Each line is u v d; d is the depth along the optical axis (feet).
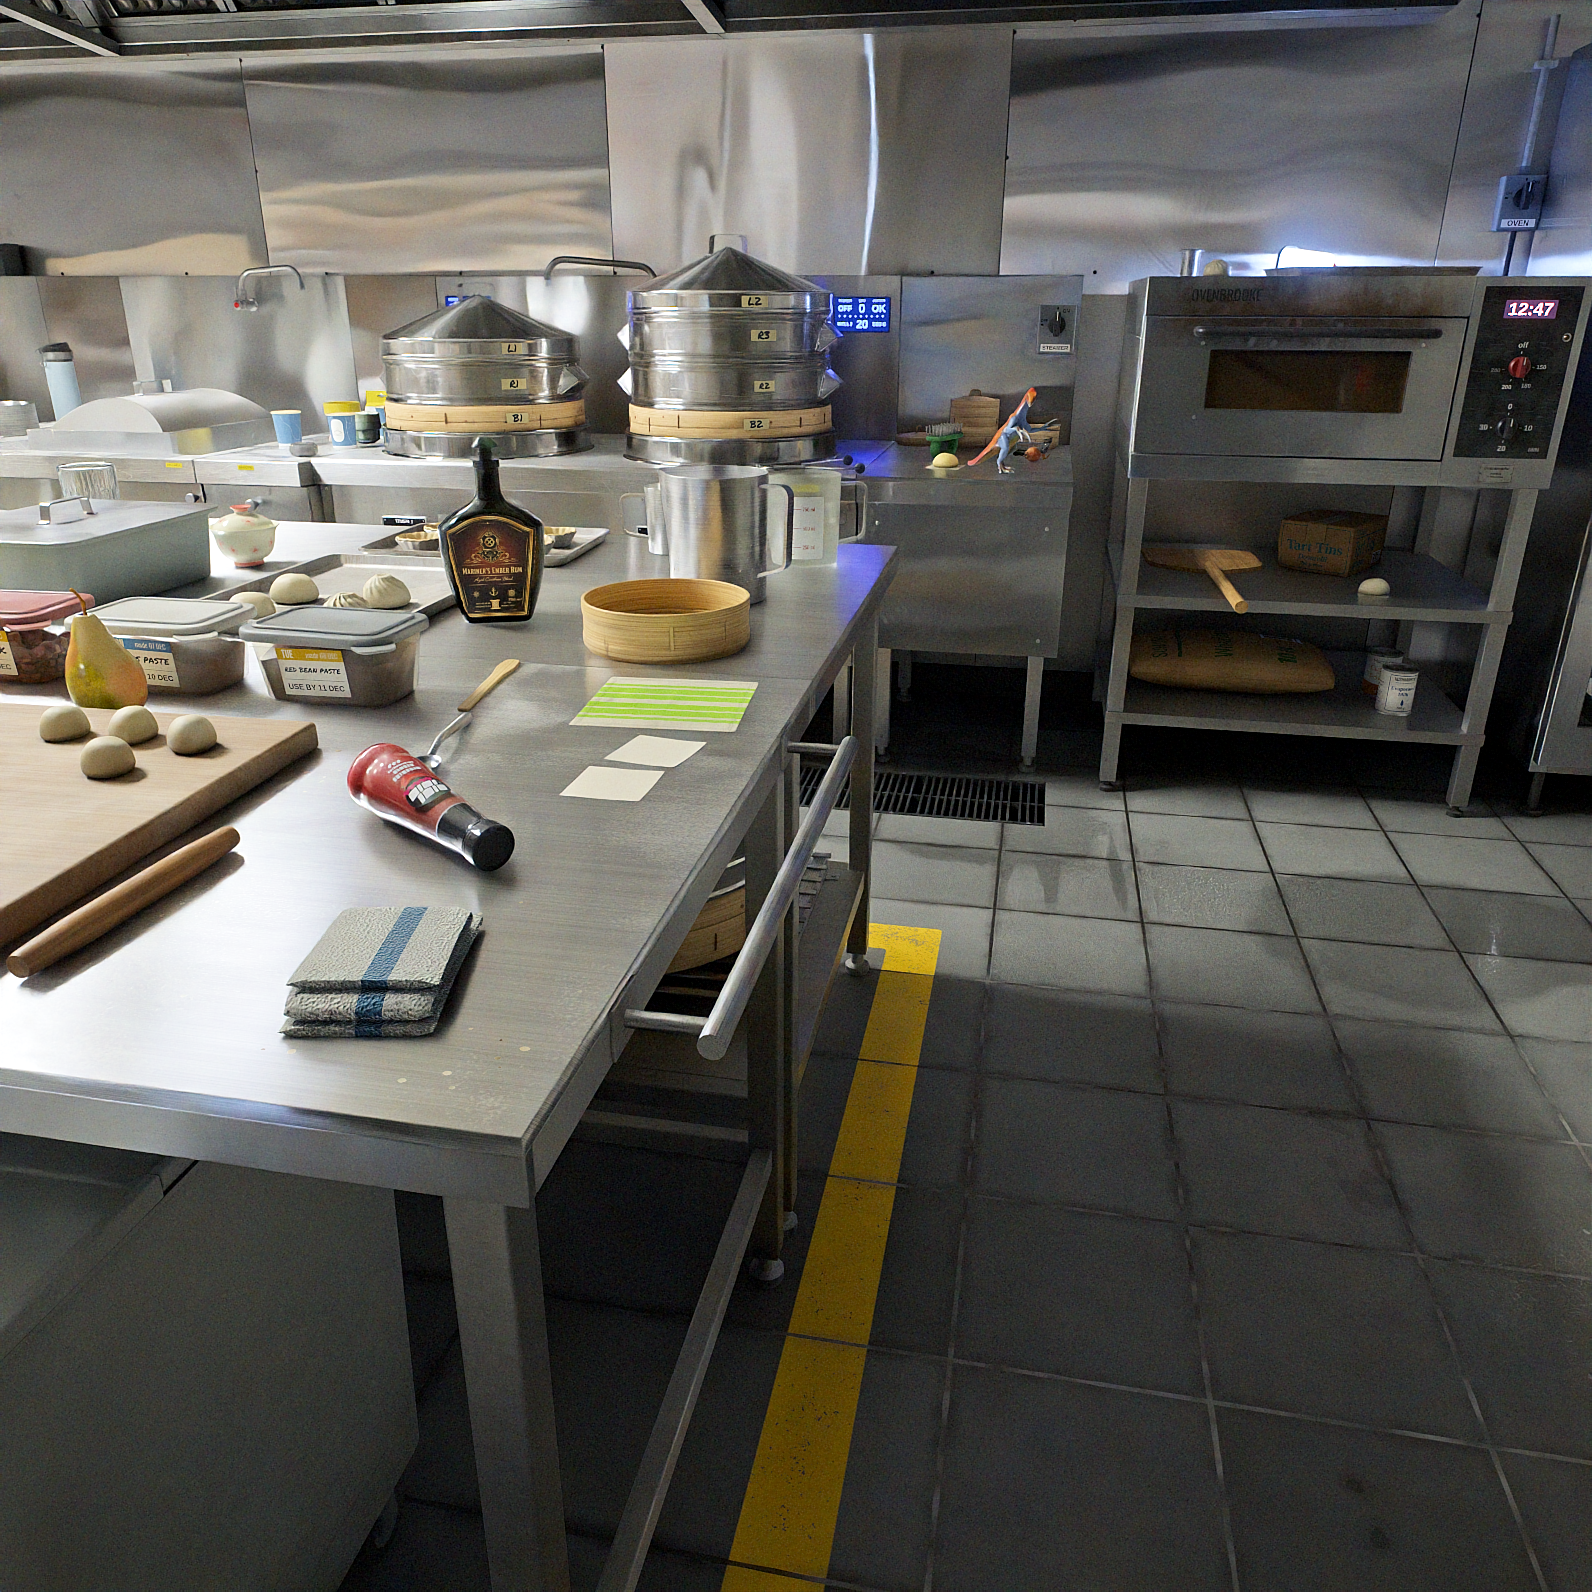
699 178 11.659
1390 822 9.827
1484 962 7.750
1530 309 8.444
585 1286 5.189
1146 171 10.905
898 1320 5.021
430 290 12.174
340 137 12.178
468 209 12.186
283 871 2.906
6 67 12.586
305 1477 3.331
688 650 4.542
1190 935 8.070
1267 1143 6.081
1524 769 10.946
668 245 11.937
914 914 8.336
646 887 2.832
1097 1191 5.750
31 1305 2.253
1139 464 9.319
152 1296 2.623
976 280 11.153
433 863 2.950
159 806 3.055
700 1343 3.997
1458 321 8.556
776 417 9.887
